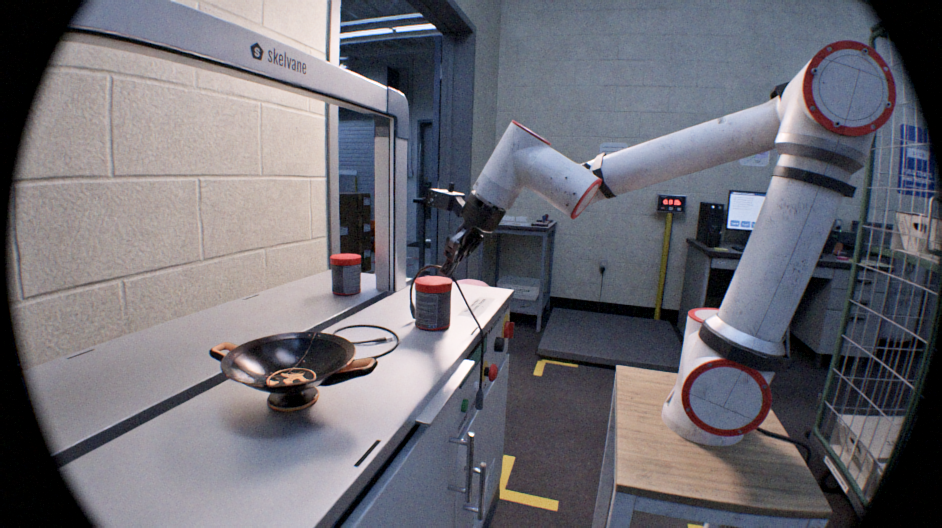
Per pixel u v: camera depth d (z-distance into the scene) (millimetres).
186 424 449
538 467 1555
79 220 652
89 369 544
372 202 7418
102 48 641
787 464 594
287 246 1213
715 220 2667
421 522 585
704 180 3051
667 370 2326
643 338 2751
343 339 577
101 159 680
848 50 401
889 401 1939
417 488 558
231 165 987
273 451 419
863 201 1223
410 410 519
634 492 564
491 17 3031
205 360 618
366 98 856
